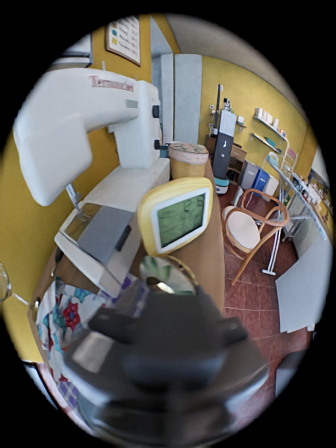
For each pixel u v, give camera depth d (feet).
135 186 0.743
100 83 0.204
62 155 0.209
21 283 0.304
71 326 0.390
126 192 0.702
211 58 1.936
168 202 0.495
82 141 0.272
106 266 0.416
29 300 0.375
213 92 3.742
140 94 0.482
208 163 1.780
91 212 0.596
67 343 0.309
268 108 2.156
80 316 0.443
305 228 1.935
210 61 2.142
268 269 2.663
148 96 0.519
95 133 1.032
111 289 0.465
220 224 0.853
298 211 2.583
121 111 0.416
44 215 0.631
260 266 2.963
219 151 4.300
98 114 0.293
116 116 0.410
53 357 0.207
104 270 0.401
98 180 1.396
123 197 0.668
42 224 0.617
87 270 0.378
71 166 0.264
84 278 0.596
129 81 0.342
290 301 1.318
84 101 0.194
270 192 5.138
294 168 2.960
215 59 1.878
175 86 3.144
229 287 2.761
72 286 0.536
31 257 0.478
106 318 0.168
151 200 0.462
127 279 0.596
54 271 0.583
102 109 0.296
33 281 0.480
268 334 1.493
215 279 0.591
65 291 0.491
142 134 0.708
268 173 4.935
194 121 4.196
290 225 2.805
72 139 0.224
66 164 0.239
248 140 4.713
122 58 0.612
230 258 3.335
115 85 0.280
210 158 6.552
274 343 1.187
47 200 0.201
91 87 0.181
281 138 2.696
